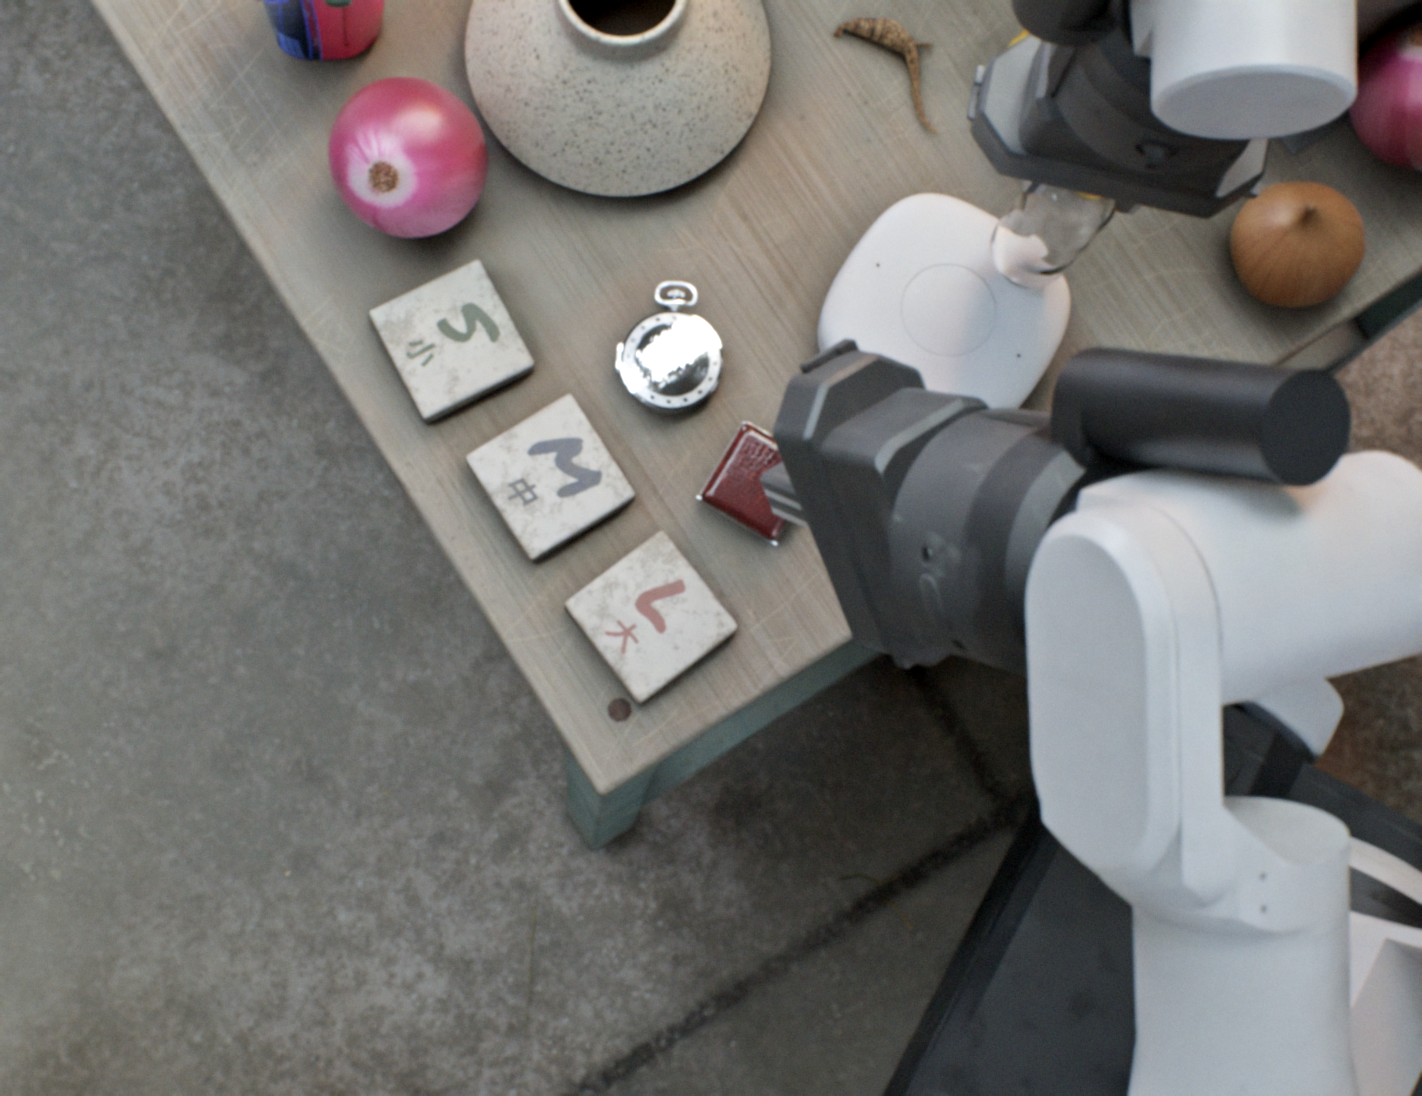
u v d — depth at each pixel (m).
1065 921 1.668
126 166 1.933
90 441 1.890
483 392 1.105
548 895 1.843
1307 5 0.731
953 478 0.748
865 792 1.870
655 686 1.078
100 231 1.922
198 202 1.930
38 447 1.886
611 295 1.125
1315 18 0.731
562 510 1.091
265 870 1.835
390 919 1.833
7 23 1.950
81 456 1.887
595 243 1.129
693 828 1.858
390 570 1.883
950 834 1.867
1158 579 0.637
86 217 1.923
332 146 1.079
